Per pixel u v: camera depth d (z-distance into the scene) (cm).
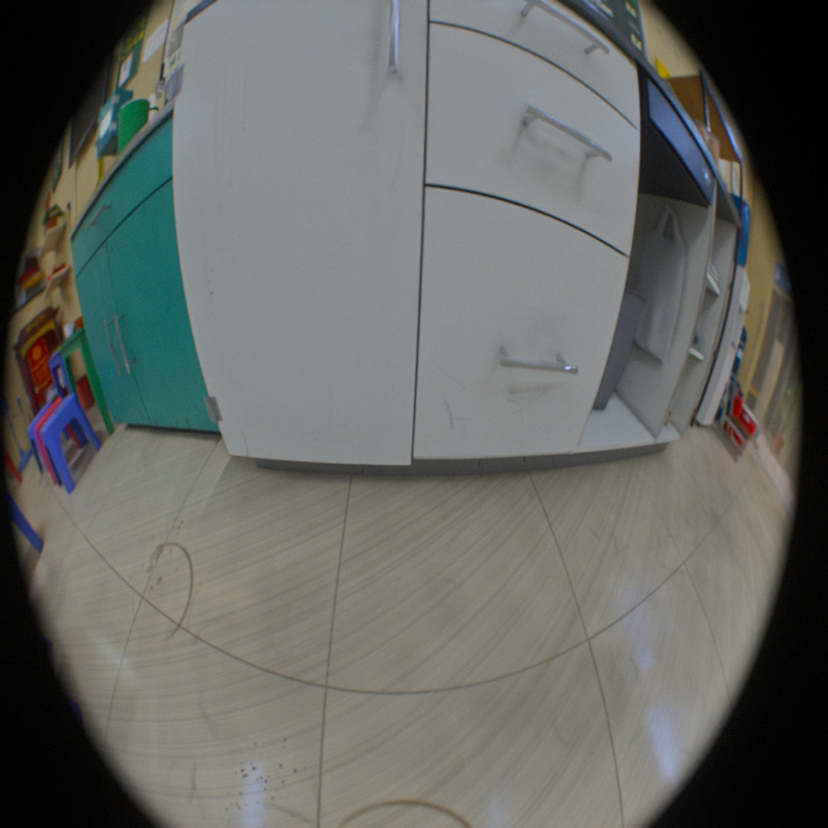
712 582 20.8
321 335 36.4
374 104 21.3
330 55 16.8
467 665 30.3
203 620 28.9
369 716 24.6
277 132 21.5
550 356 38.5
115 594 21.4
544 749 17.8
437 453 47.9
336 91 19.8
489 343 37.6
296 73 17.4
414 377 40.3
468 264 31.9
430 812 13.9
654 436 53.4
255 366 38.1
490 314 35.4
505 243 30.2
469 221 29.1
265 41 13.3
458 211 28.5
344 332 36.4
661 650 19.7
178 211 23.2
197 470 54.8
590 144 18.1
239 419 43.2
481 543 46.9
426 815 13.6
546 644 30.5
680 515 41.3
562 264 30.9
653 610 26.8
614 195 23.7
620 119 16.3
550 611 34.8
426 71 19.9
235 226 27.0
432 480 59.3
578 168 23.1
